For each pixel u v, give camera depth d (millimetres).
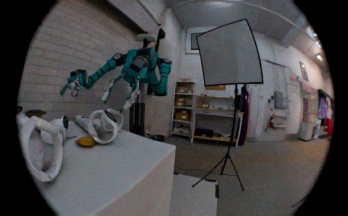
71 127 162
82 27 298
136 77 227
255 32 1774
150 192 103
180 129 2532
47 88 182
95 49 547
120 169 93
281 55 1414
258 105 1871
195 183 836
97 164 84
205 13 1847
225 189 663
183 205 518
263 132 1917
